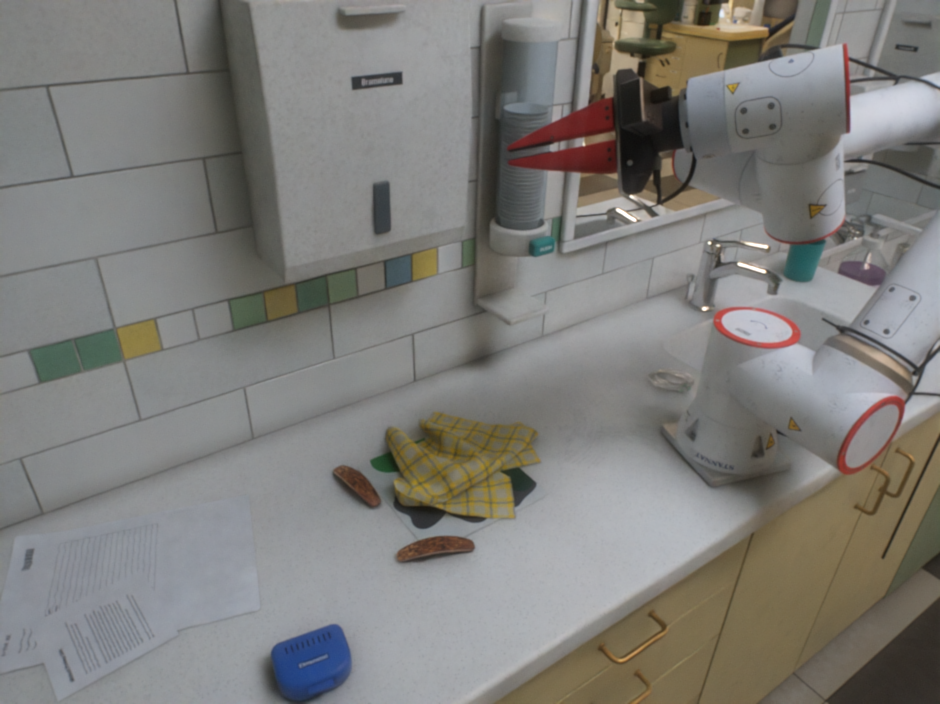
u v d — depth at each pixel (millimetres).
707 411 1049
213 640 816
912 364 866
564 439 1140
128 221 872
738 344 969
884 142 886
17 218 803
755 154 711
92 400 947
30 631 821
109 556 919
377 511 996
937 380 1306
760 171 715
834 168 686
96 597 862
